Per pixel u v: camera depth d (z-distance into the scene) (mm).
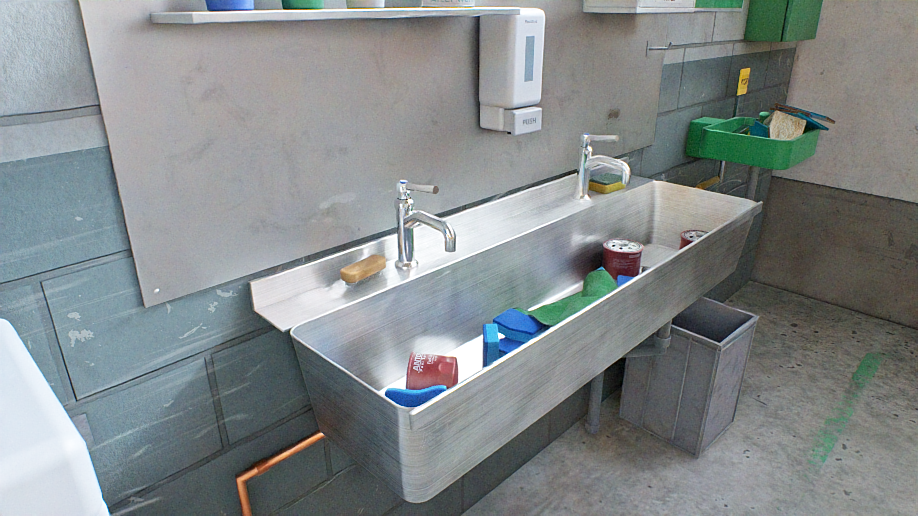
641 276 1109
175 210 864
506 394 904
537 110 1243
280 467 1149
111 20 739
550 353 960
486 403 870
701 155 1934
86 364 837
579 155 1505
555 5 1349
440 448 824
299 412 1146
